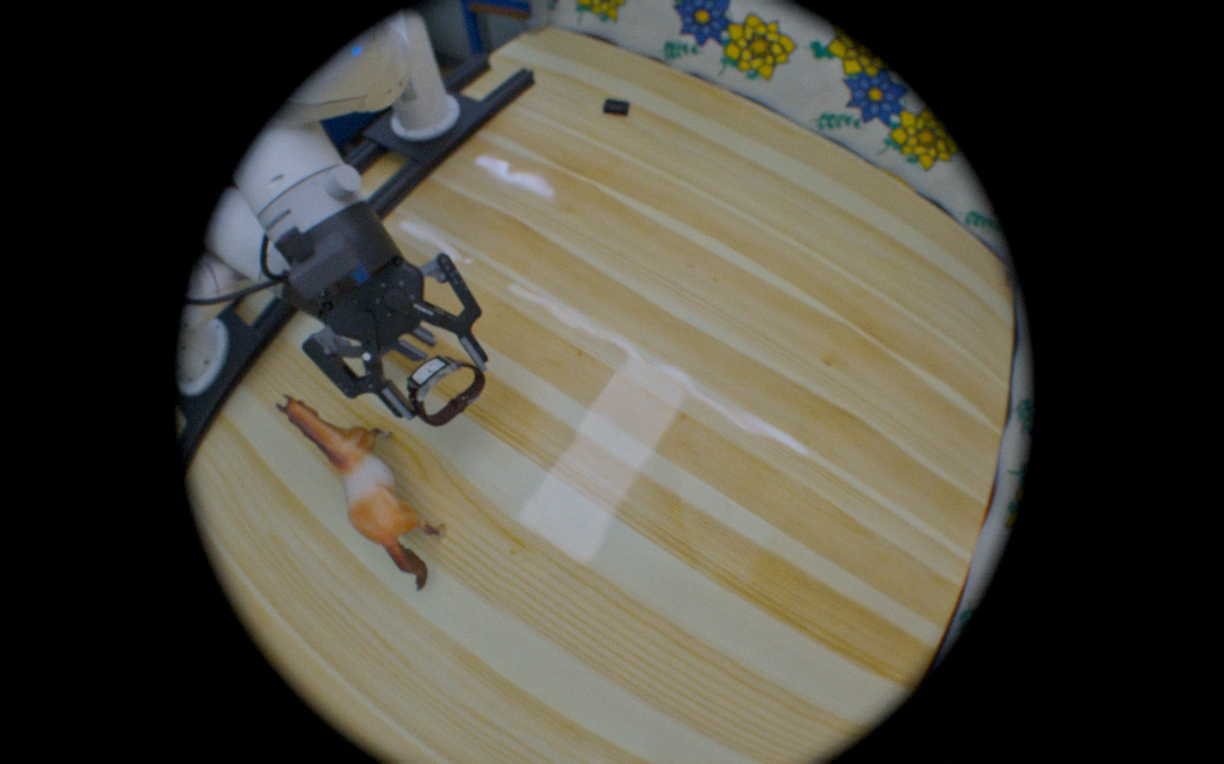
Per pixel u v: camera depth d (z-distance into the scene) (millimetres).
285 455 471
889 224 629
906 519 472
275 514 446
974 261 619
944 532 467
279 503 451
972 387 536
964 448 505
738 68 673
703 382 522
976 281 604
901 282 590
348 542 442
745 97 1318
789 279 580
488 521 458
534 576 441
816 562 454
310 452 474
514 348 528
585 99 695
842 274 588
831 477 487
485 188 615
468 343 324
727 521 467
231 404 488
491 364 520
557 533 457
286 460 469
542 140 654
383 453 478
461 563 442
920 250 615
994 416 522
